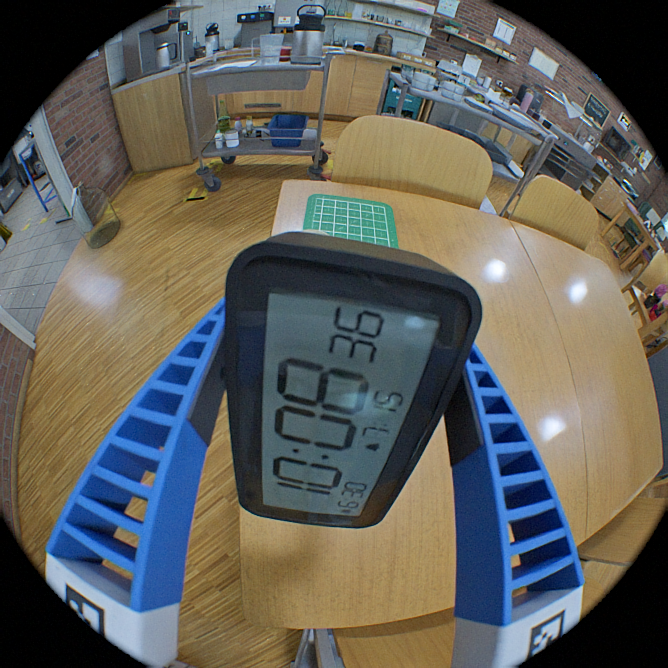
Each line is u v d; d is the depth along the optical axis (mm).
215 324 87
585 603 128
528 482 55
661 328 1125
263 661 532
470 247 522
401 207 549
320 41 789
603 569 672
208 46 1277
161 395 67
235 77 916
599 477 320
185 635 534
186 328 1163
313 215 497
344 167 597
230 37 1571
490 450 62
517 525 61
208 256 1357
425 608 229
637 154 1616
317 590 239
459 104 840
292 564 253
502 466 71
